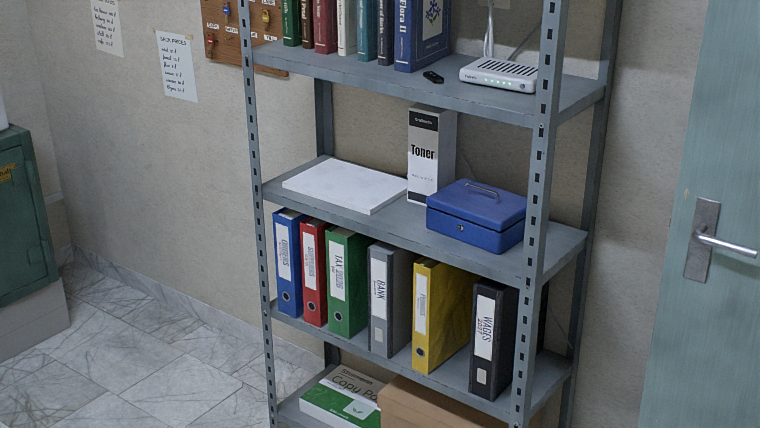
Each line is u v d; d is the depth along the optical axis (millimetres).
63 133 3409
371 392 2681
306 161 2639
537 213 1819
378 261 2171
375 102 2388
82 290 3500
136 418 2792
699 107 1619
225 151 2854
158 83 2936
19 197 2916
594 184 2022
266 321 2531
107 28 2990
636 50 1889
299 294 2435
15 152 2860
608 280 2143
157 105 2984
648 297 2093
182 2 2716
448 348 2264
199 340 3181
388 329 2241
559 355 2297
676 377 1859
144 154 3135
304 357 2994
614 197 2050
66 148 3436
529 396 2050
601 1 1896
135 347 3144
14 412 2823
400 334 2294
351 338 2368
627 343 2177
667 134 1915
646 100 1916
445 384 2186
